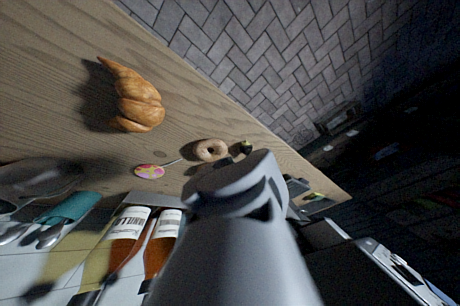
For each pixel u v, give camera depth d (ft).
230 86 3.012
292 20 2.404
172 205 1.198
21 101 0.533
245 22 2.290
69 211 0.819
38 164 0.654
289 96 3.520
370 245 0.890
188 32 2.232
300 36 2.602
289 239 0.165
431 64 3.726
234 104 0.735
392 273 0.612
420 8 2.680
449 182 3.316
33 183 0.604
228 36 2.378
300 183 1.462
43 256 0.796
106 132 0.699
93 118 0.636
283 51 2.730
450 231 2.933
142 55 0.509
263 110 3.663
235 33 2.368
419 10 2.702
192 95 0.654
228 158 0.532
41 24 0.409
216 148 0.863
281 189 0.353
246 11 2.195
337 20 2.540
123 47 0.482
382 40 2.976
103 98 0.585
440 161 3.619
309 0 2.258
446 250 2.828
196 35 2.279
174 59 0.538
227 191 0.217
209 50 2.468
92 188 0.985
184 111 0.704
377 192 4.173
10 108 0.542
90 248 0.939
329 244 1.009
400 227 3.487
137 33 0.464
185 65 0.560
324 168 5.729
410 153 4.186
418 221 3.311
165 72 0.563
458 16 2.944
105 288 0.825
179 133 0.797
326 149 4.489
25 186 0.581
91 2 0.399
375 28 2.774
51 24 0.413
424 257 3.001
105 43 0.466
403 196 3.732
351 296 0.639
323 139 4.715
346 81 3.551
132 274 0.947
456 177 3.285
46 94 0.534
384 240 3.552
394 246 3.380
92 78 0.527
